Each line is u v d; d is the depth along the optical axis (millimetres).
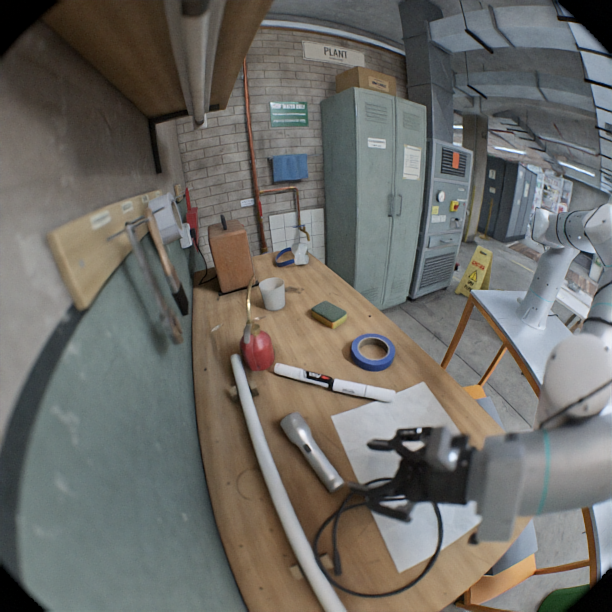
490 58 1101
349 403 466
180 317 608
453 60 1554
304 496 313
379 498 229
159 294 296
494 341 1704
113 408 177
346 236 1748
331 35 981
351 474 340
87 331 170
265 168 1547
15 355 68
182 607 69
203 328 706
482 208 4267
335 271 2114
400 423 411
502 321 655
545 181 4545
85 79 103
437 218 1789
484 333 1806
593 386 96
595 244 197
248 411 422
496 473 121
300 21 1150
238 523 269
